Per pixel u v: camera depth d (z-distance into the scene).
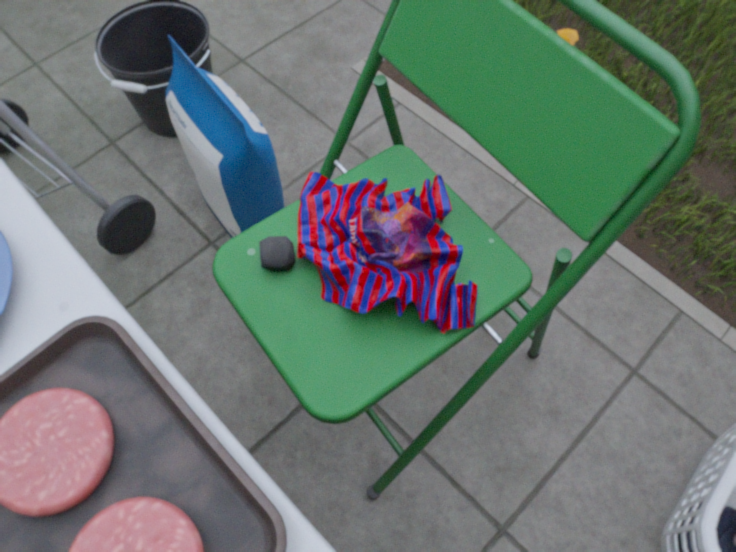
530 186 0.683
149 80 1.320
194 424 0.429
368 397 0.735
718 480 0.855
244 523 0.411
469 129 0.725
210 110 1.091
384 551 1.055
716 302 1.293
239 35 1.729
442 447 1.146
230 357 1.237
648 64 0.563
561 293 0.697
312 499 1.099
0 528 0.407
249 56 1.684
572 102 0.621
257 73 1.649
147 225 1.347
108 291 0.510
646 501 1.093
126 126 1.554
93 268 1.342
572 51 0.608
